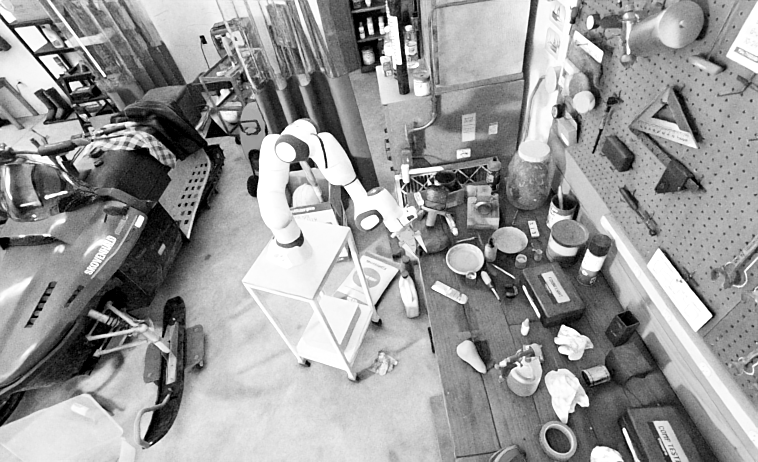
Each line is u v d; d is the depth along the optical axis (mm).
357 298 2649
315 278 1698
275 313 2739
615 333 1292
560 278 1435
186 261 3218
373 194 1436
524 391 1213
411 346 2427
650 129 1067
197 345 2543
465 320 1465
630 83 1166
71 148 2390
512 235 1700
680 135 967
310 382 2359
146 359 2526
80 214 2283
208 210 3639
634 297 1330
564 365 1301
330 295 2779
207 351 2606
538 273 1463
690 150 979
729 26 831
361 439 2100
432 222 1776
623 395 1215
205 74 3826
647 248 1213
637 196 1220
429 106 2020
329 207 2551
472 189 1863
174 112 3106
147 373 2456
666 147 1060
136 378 2544
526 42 1960
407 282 2435
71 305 2074
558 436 1163
